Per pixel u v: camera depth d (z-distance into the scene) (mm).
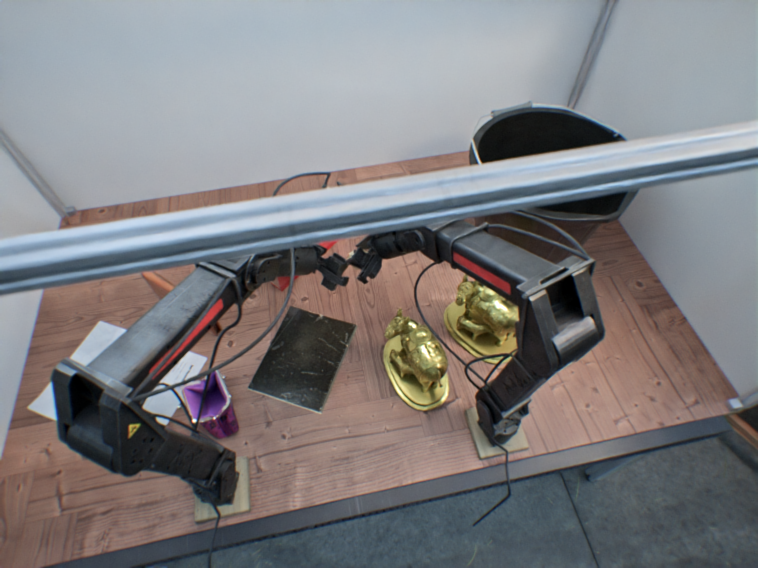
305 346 975
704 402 894
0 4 824
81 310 1043
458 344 975
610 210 879
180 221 224
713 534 1389
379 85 1102
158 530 787
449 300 1038
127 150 1108
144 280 1087
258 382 931
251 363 960
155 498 816
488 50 1085
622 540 1384
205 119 1083
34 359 976
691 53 869
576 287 514
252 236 225
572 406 894
